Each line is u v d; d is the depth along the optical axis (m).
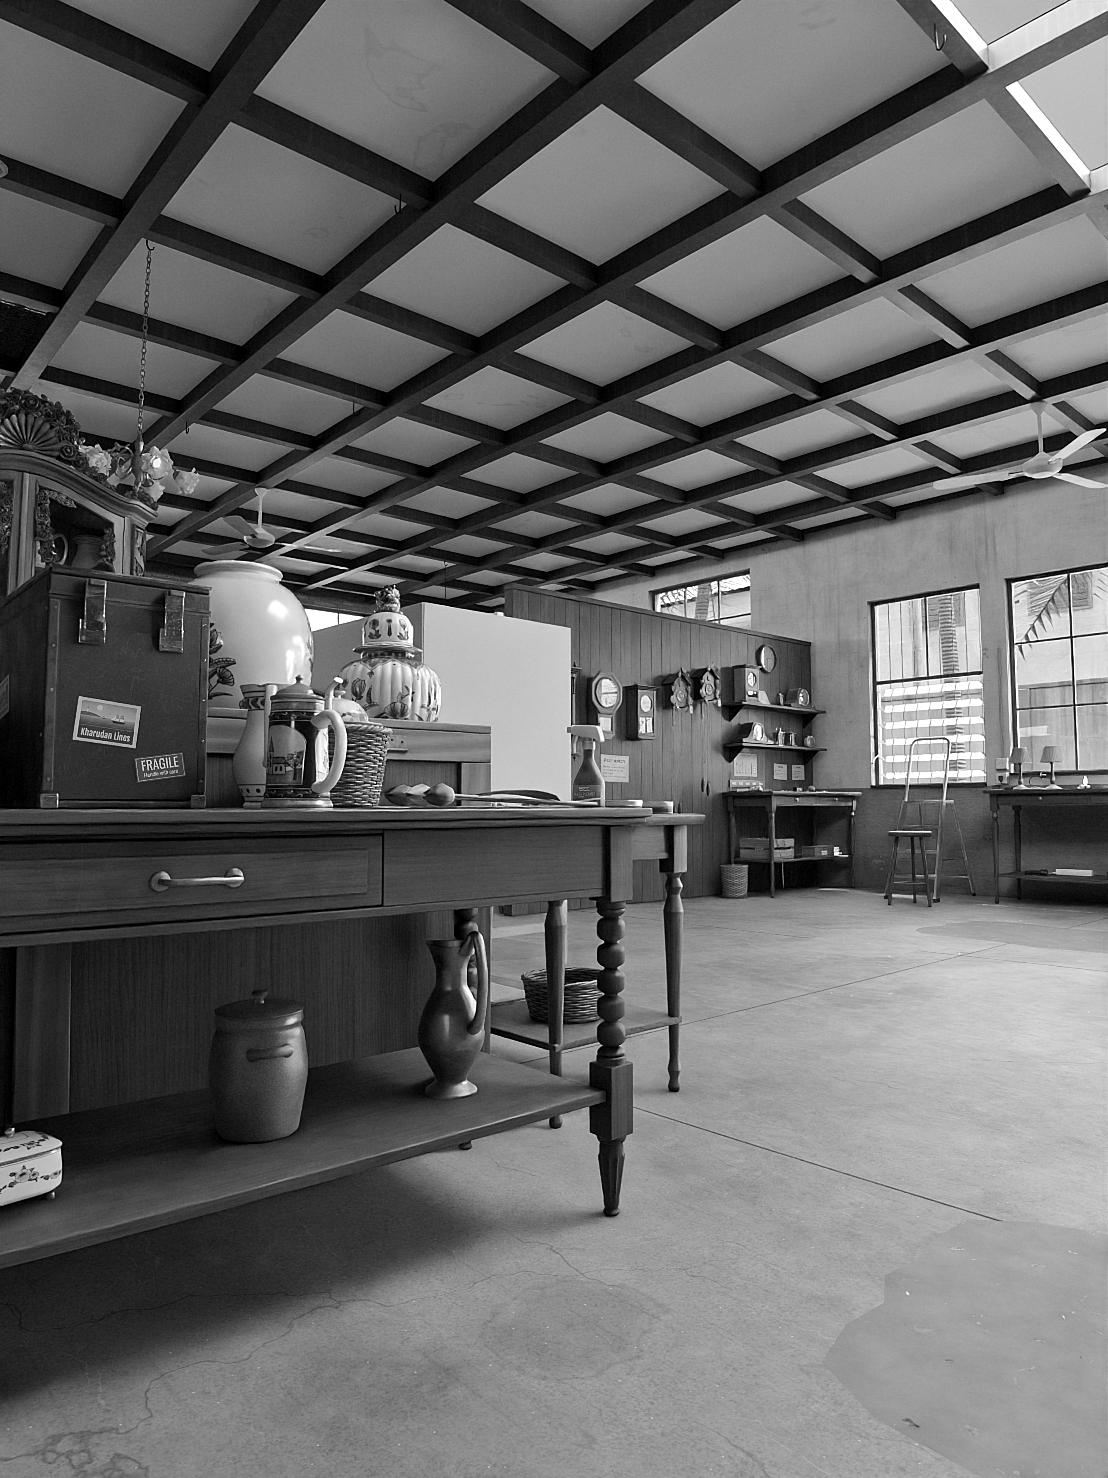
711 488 7.792
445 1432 1.120
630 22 3.085
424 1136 1.491
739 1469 1.051
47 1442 1.079
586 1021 2.447
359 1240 1.638
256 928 1.874
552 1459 1.072
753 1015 3.413
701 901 7.408
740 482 7.570
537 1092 1.724
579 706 6.976
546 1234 1.666
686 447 6.718
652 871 7.404
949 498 8.018
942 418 6.308
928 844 8.064
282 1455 1.072
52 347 5.119
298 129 3.532
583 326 5.212
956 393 6.031
